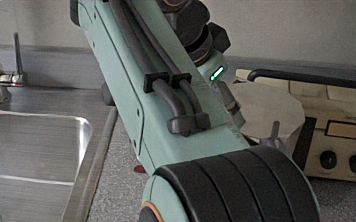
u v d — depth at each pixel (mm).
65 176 979
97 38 285
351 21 858
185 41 399
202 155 191
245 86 627
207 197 162
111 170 778
